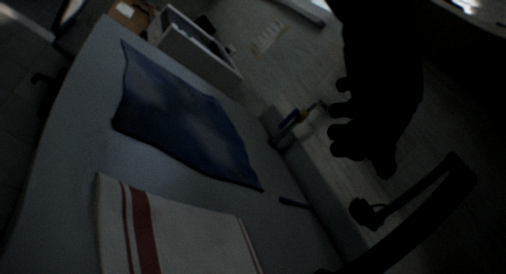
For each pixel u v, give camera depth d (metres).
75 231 0.182
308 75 0.950
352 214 0.497
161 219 0.279
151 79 0.538
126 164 0.310
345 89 0.193
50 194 0.183
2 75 1.041
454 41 0.435
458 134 0.509
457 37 0.410
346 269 0.419
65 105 0.282
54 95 1.264
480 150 0.444
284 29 1.169
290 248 0.453
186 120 0.525
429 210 0.361
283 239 0.461
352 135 0.186
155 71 0.585
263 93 1.072
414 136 0.603
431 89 0.611
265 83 1.091
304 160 0.783
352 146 0.175
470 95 0.510
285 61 1.068
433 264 0.417
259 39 1.267
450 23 0.399
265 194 0.552
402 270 0.467
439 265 0.405
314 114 0.858
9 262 0.117
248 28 1.391
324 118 0.825
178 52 0.858
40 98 1.248
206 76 0.949
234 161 0.556
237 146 0.621
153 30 0.972
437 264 0.410
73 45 1.137
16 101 1.042
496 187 0.383
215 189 0.428
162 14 1.006
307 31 1.059
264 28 1.286
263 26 1.300
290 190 0.678
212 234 0.326
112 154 0.302
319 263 0.483
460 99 0.532
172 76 0.641
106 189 0.241
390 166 0.144
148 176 0.328
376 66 0.104
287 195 0.638
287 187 0.679
